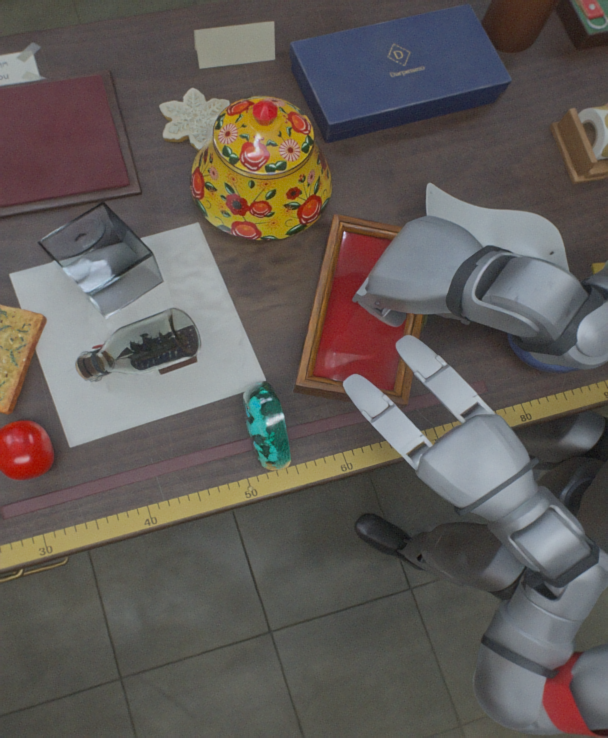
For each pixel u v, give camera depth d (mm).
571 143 767
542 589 580
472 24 773
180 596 1474
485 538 909
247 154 596
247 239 724
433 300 490
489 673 578
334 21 812
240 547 1513
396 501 1571
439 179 765
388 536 1506
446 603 1518
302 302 709
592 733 527
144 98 761
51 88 739
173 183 735
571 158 774
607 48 836
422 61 753
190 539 1508
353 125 738
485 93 764
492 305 457
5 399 642
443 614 1511
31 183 706
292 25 805
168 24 791
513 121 795
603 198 776
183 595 1475
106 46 775
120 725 1396
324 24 810
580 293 447
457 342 712
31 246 701
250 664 1449
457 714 1458
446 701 1462
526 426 695
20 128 723
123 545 1493
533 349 475
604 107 734
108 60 770
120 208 721
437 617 1508
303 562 1516
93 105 738
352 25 813
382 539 1507
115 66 769
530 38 799
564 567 524
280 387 682
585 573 534
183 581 1483
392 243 526
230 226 673
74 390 663
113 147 726
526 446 1001
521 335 461
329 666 1461
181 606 1469
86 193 714
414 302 498
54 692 1402
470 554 910
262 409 610
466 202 759
